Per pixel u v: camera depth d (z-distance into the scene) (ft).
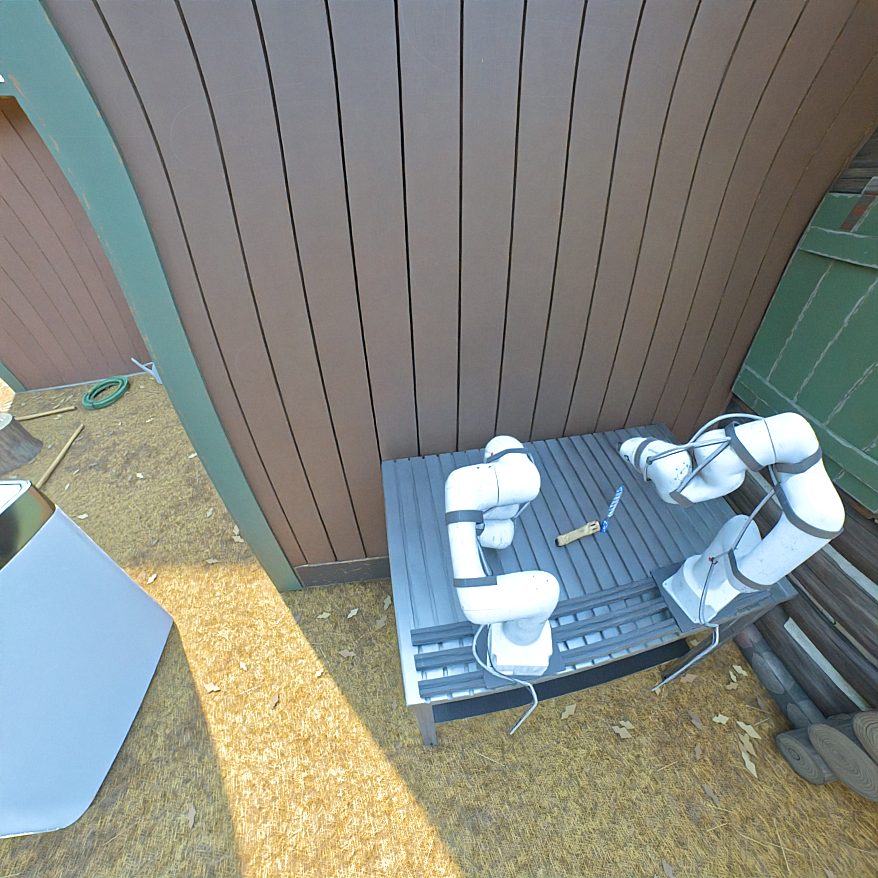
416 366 3.824
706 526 3.515
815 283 3.398
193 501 7.261
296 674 4.879
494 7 2.089
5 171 7.469
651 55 2.365
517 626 2.246
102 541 6.400
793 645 4.230
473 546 2.131
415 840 3.487
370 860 3.376
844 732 3.386
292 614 5.588
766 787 3.728
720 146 2.832
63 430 9.052
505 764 4.027
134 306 2.836
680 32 2.307
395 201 2.835
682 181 2.999
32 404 10.087
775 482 1.914
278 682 4.773
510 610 2.016
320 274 3.095
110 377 11.109
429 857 3.390
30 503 3.223
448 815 3.646
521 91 2.430
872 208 2.905
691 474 2.115
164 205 2.475
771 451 1.815
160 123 2.160
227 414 3.760
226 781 3.839
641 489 3.930
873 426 3.074
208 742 4.125
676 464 2.156
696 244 3.417
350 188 2.711
